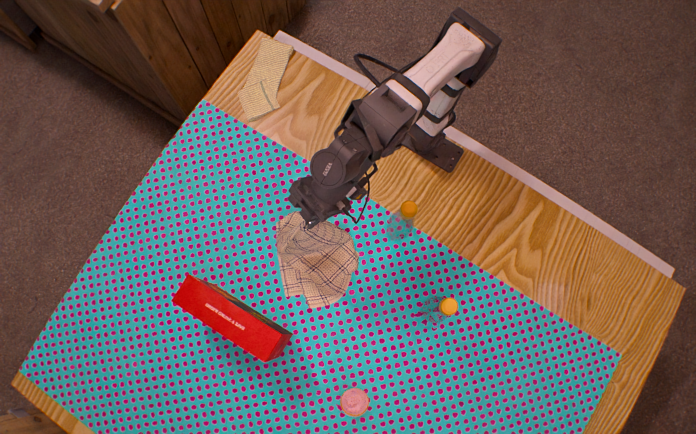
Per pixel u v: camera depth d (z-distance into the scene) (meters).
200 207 1.180
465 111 2.024
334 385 1.096
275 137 1.224
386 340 1.121
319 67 1.269
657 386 1.787
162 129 1.980
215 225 1.171
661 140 2.023
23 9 1.817
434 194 1.200
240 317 0.917
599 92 2.065
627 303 1.150
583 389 1.102
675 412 1.764
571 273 1.164
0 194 1.904
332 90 1.255
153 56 1.395
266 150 1.215
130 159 1.949
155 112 1.996
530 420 1.085
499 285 1.154
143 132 1.976
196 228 1.169
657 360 1.811
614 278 1.163
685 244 1.920
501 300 1.146
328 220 1.180
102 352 1.097
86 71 2.036
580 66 2.091
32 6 1.660
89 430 1.056
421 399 1.093
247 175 1.200
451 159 1.210
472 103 2.033
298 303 1.136
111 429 1.058
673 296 1.156
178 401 1.079
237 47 1.814
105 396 1.075
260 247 1.162
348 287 1.144
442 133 1.118
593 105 2.049
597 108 2.047
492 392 1.099
